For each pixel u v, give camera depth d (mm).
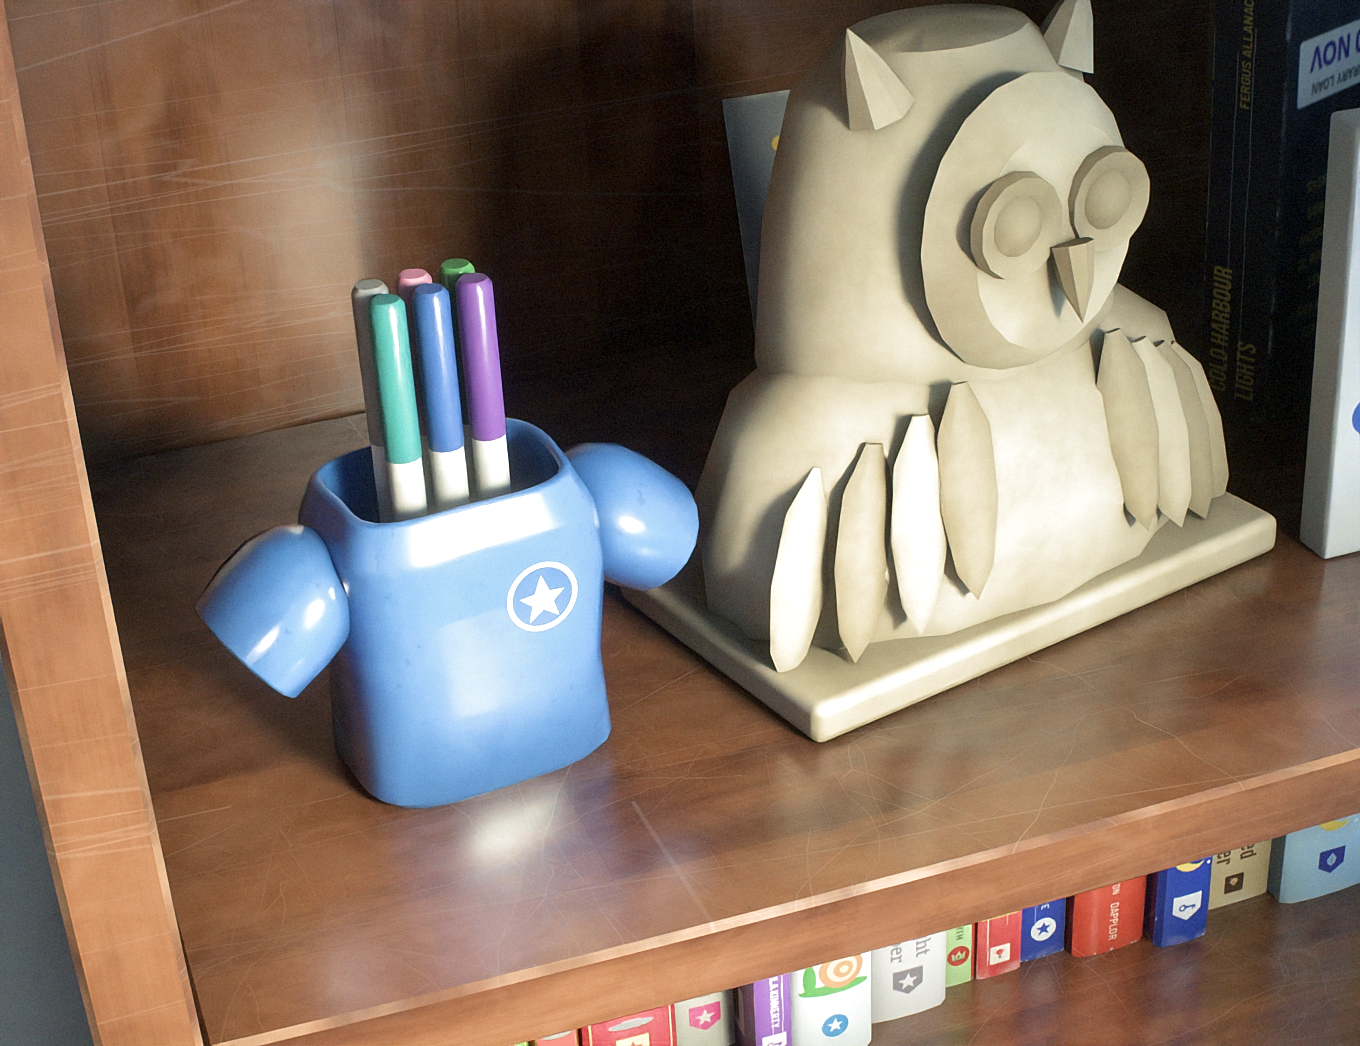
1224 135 798
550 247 883
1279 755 649
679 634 719
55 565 487
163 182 822
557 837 637
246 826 649
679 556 661
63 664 498
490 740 648
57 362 467
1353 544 745
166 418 863
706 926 599
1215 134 801
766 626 690
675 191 889
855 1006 902
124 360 848
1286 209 797
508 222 873
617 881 617
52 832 516
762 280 687
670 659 716
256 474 846
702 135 882
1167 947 956
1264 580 736
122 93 803
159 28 797
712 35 865
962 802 640
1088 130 643
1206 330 837
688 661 714
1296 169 794
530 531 625
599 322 904
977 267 640
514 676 643
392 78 833
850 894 609
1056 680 692
